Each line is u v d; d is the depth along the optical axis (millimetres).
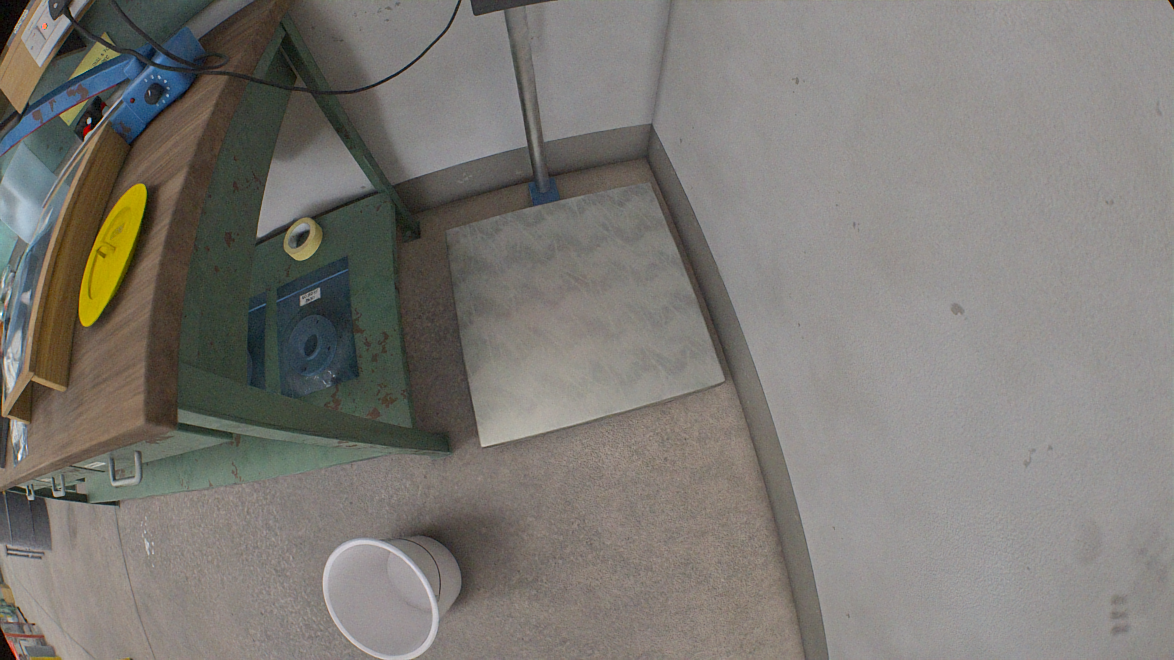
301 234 941
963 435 338
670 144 1016
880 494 511
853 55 343
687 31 694
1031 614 193
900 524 463
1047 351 214
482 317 999
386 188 930
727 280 930
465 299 1012
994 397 288
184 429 269
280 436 400
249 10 344
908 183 348
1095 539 133
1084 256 155
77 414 159
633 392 952
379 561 854
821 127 458
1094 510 143
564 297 1016
